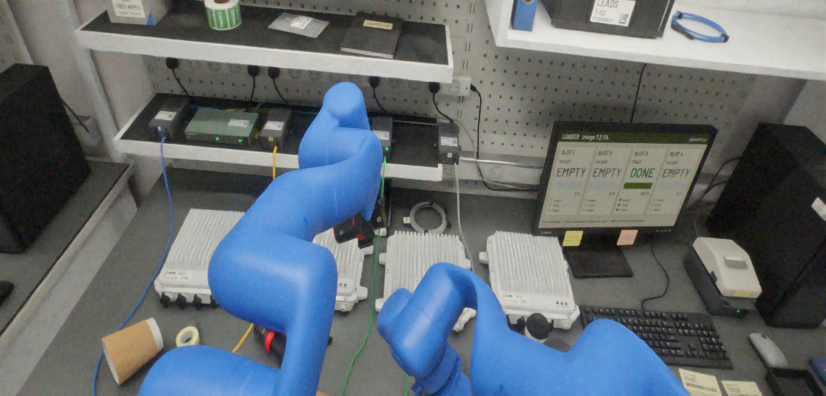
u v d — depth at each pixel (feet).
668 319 4.230
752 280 4.242
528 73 4.538
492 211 5.174
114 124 5.022
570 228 4.489
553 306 4.018
